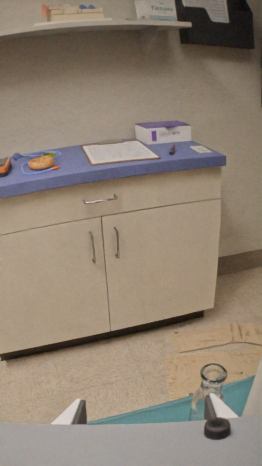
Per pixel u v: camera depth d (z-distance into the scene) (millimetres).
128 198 1233
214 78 1381
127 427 86
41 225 1235
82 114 1410
